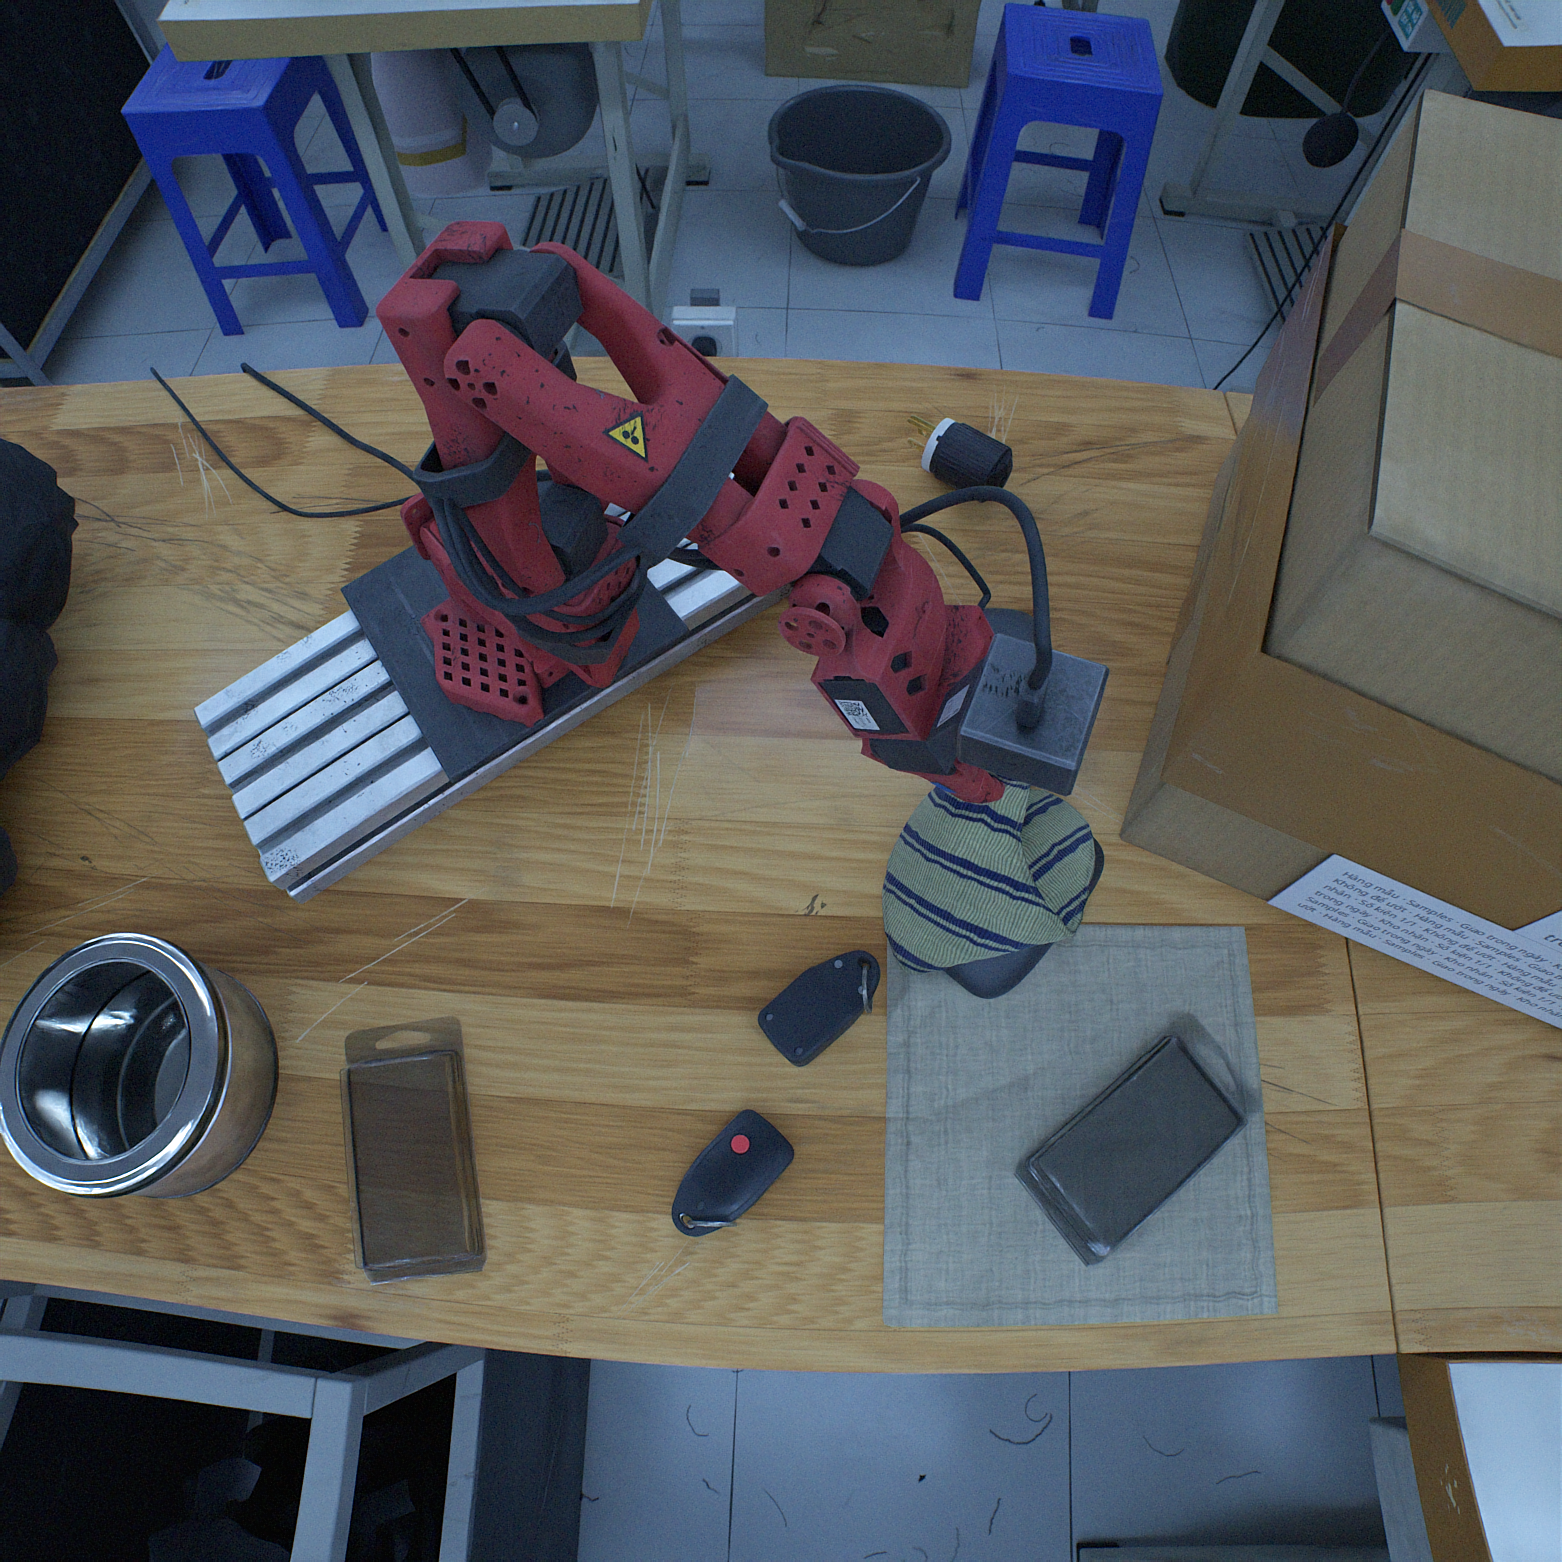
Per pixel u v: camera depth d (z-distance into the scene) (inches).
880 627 14.04
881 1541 38.41
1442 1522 15.67
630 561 16.94
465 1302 16.65
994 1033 18.69
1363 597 11.72
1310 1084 18.15
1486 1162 17.36
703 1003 19.03
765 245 72.88
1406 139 14.83
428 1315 16.53
